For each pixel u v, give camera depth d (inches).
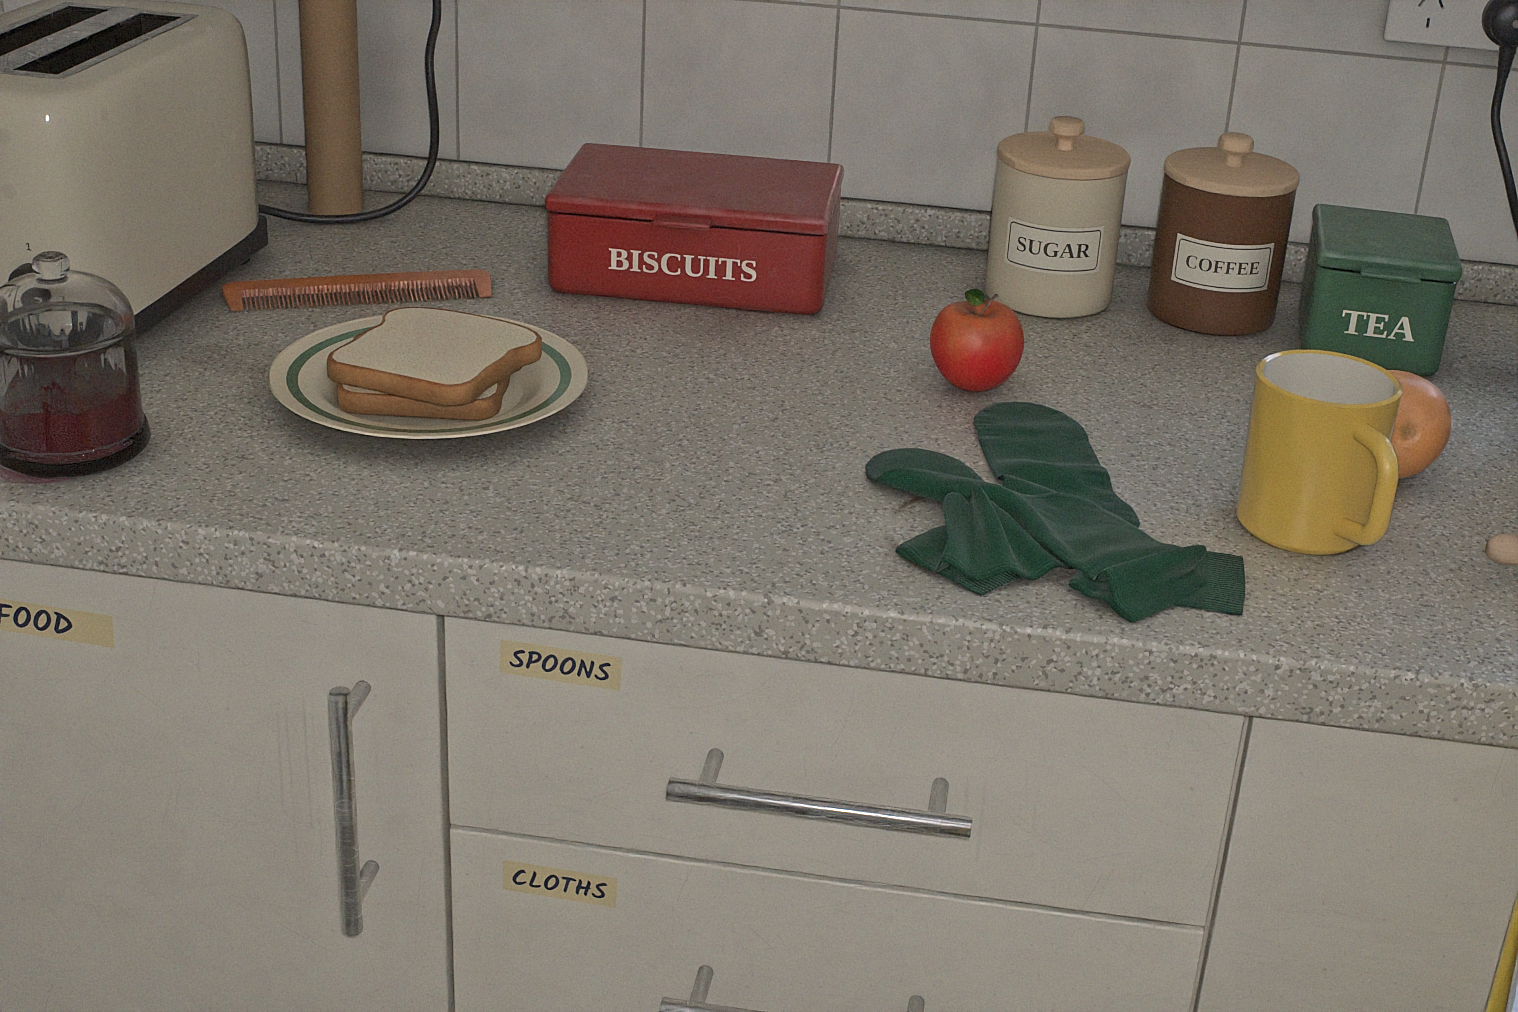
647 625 43.03
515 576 43.03
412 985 49.65
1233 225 55.43
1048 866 45.13
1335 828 43.52
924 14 59.77
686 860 46.74
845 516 45.77
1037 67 59.91
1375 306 54.25
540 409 48.52
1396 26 57.38
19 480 45.35
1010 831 44.88
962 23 59.70
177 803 48.34
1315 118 59.24
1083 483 47.50
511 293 57.22
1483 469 49.78
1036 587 43.21
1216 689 41.53
